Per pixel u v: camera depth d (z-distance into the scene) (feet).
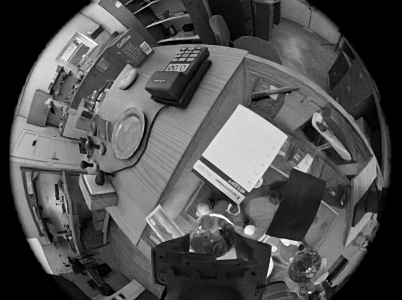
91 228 4.351
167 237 0.735
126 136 0.934
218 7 1.568
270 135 0.579
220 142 0.662
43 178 1.714
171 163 0.777
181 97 0.697
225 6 1.436
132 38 0.686
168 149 0.795
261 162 0.583
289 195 0.537
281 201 0.548
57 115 3.729
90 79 4.189
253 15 1.826
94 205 0.673
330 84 2.067
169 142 0.799
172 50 0.950
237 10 1.473
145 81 0.985
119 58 4.971
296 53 2.907
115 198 0.890
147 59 1.069
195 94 0.780
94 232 4.295
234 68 0.712
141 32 3.681
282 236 0.510
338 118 0.307
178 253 0.262
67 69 2.526
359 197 0.247
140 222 0.821
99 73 4.490
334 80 1.691
